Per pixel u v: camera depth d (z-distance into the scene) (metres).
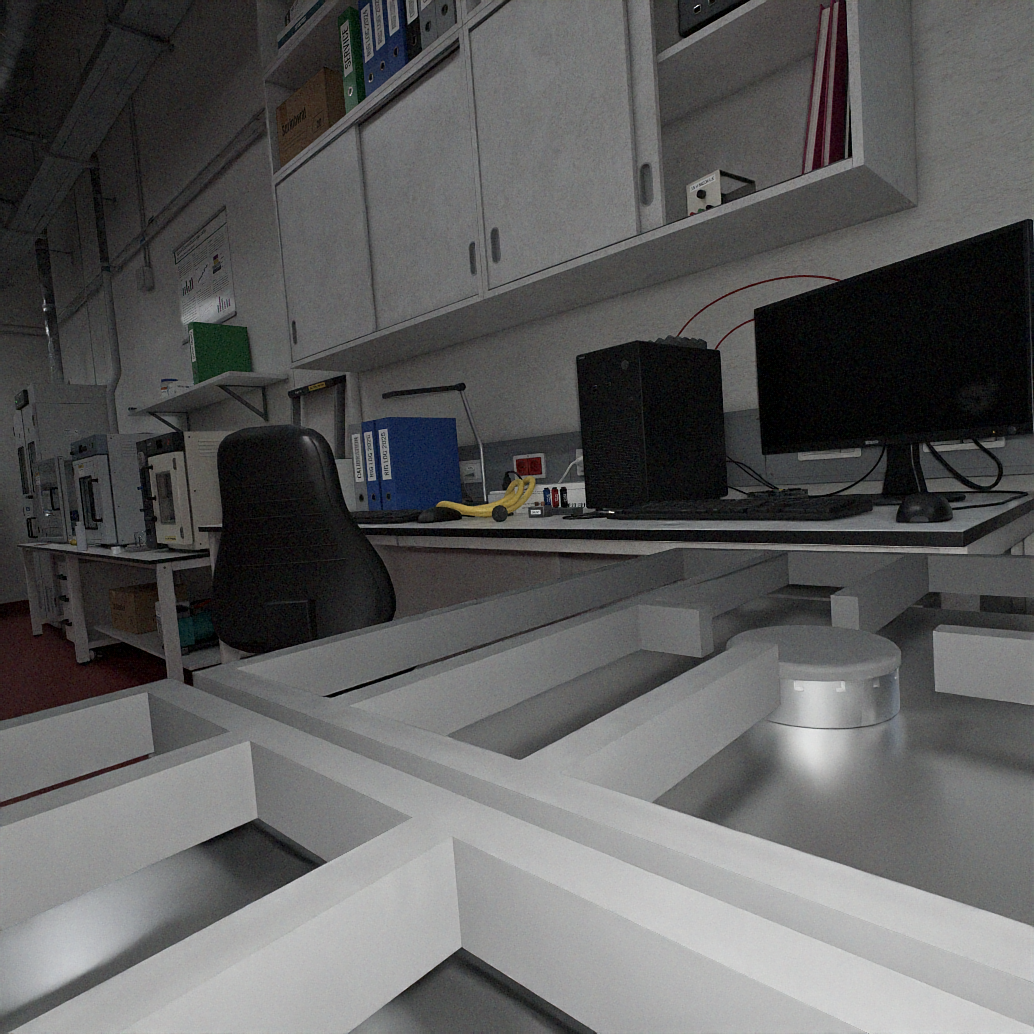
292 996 0.104
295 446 1.414
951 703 0.264
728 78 1.579
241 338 3.662
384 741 0.177
